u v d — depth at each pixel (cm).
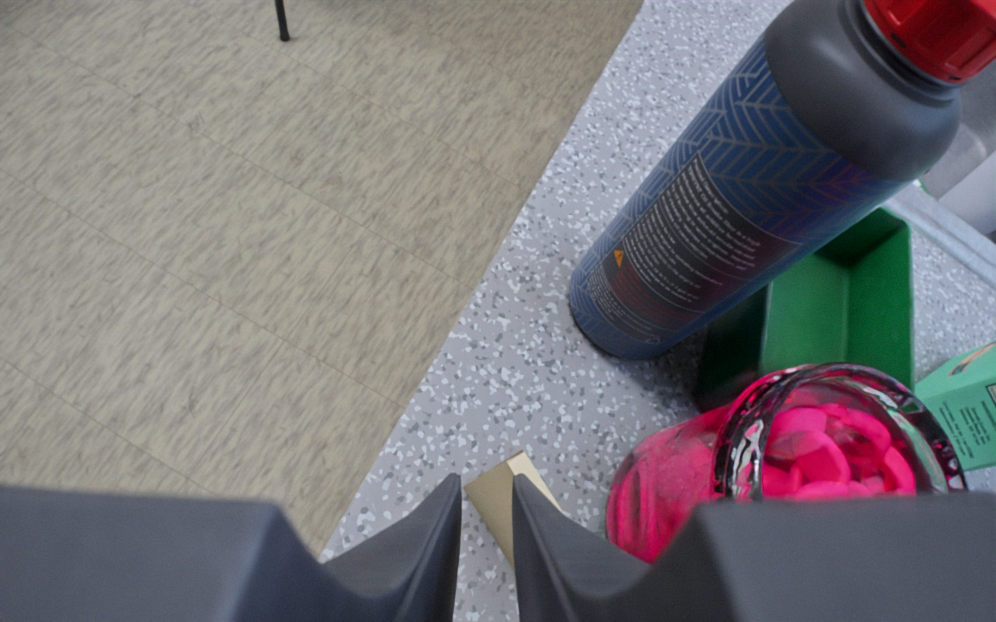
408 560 7.6
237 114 130.2
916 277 32.8
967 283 34.0
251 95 132.9
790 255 16.9
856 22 12.4
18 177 112.4
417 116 142.0
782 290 29.3
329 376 113.9
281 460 106.2
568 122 153.3
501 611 20.9
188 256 115.6
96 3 132.3
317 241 123.6
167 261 114.2
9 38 123.2
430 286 126.2
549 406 24.2
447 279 127.8
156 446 101.6
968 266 34.4
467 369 24.0
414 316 122.8
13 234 108.1
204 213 119.7
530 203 27.8
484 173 140.6
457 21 157.3
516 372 24.4
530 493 11.5
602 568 7.3
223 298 114.3
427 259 128.4
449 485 12.2
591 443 24.1
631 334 23.3
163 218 117.2
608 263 22.1
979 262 34.5
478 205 136.9
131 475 98.8
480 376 24.0
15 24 124.9
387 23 151.0
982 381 22.3
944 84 11.8
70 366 102.5
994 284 34.4
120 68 127.3
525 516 10.3
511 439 23.3
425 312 123.7
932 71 11.6
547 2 169.2
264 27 141.1
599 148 30.1
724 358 24.7
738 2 38.4
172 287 112.6
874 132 12.5
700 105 33.3
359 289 122.0
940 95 12.2
